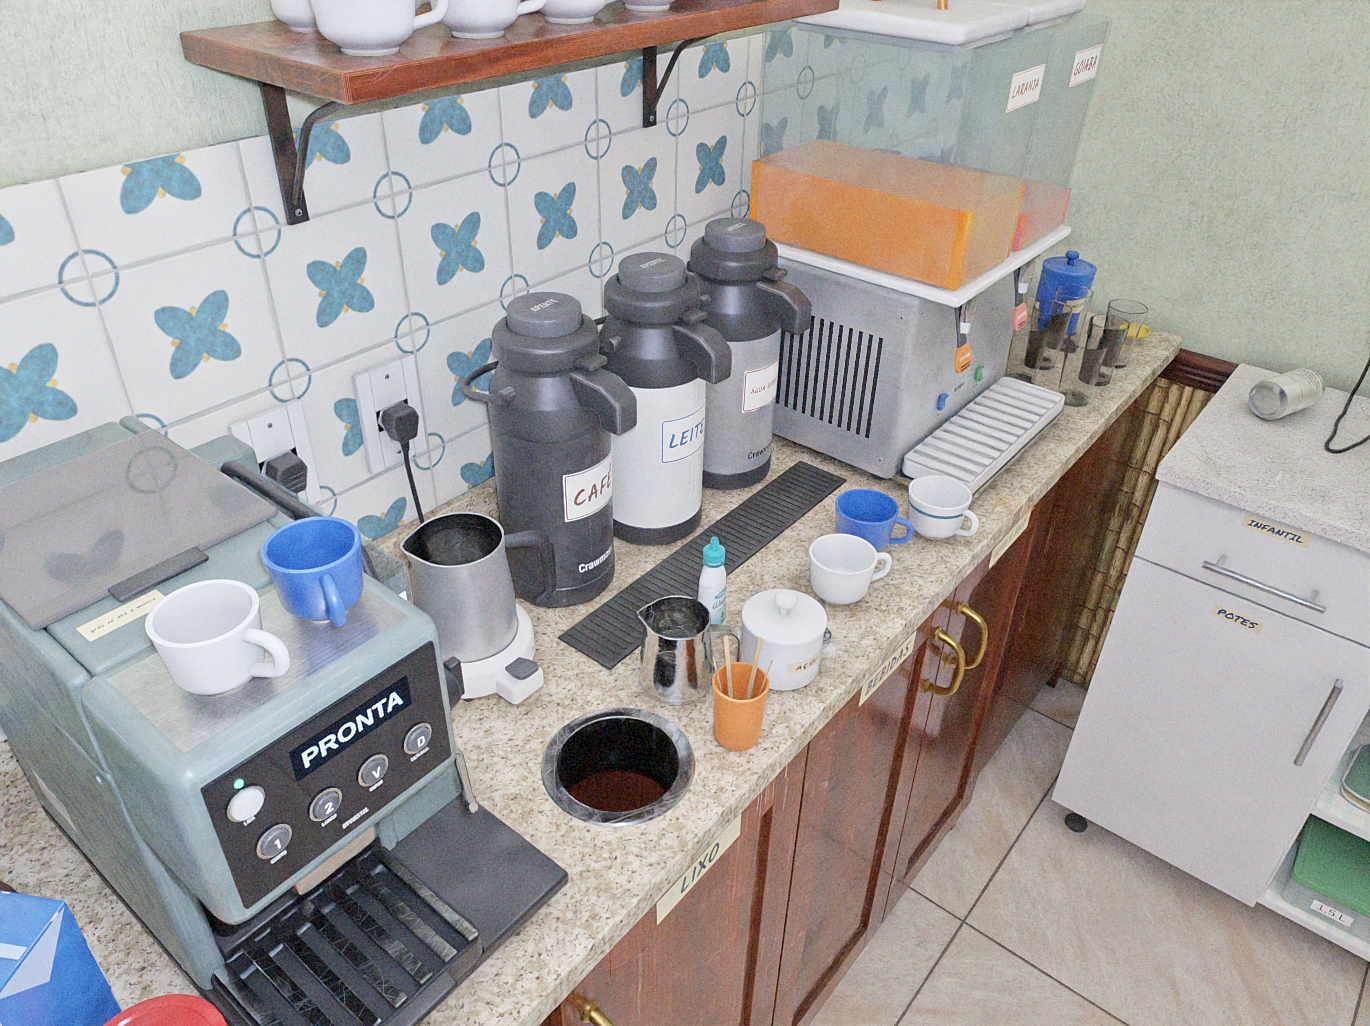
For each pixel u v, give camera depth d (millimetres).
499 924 814
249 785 553
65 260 795
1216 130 1710
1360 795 1643
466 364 1172
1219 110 1695
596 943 831
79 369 834
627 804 1382
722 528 1310
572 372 1032
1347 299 1695
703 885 1020
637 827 924
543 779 966
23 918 623
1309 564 1459
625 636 1134
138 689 572
